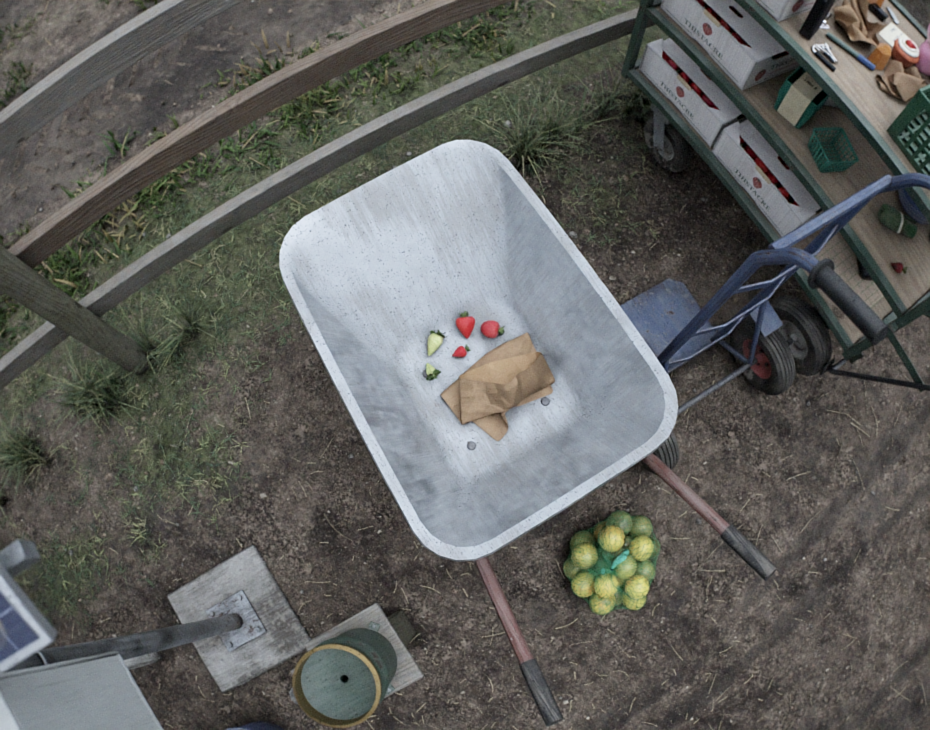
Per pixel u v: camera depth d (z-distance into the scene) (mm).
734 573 1811
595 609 1698
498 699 1740
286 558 1841
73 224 1330
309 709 951
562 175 2110
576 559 1709
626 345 1394
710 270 2032
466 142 1456
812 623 1762
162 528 1862
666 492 1871
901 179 936
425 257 1541
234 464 1904
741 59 1408
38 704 602
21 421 1942
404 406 1528
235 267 2053
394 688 1193
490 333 1587
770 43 1395
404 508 1298
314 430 1928
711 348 1971
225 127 1390
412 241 1514
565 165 2124
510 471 1514
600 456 1377
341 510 1872
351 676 1017
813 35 1203
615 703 1729
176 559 1838
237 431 1930
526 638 1781
